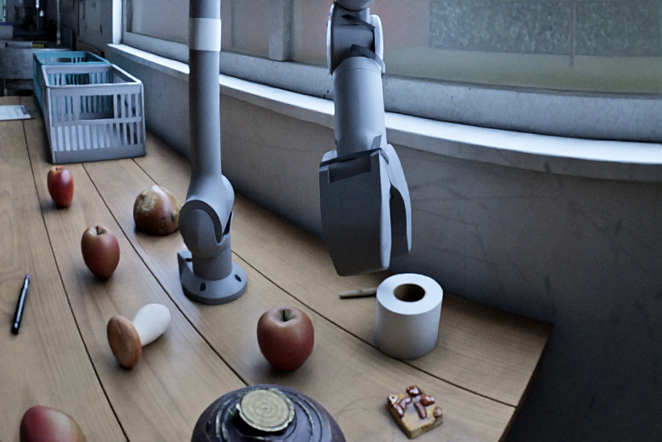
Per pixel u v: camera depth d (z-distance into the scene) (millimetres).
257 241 700
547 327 417
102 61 1464
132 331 346
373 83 518
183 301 495
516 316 457
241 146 940
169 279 540
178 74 1111
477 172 547
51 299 398
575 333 412
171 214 683
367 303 532
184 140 1153
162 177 934
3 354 261
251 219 784
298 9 955
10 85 2065
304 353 381
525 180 496
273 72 937
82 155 918
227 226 595
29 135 1004
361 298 545
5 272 401
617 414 333
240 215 796
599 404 359
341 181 459
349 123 490
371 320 493
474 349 412
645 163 358
